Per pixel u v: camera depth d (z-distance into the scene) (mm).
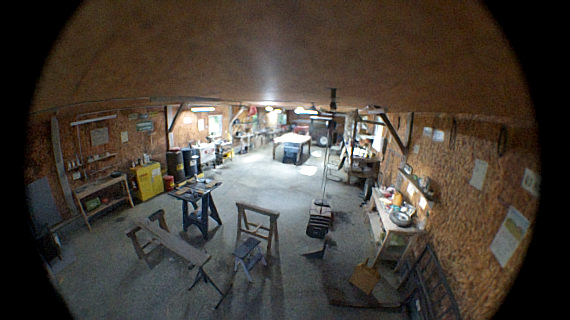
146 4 220
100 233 2125
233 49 718
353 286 1978
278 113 15036
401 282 1708
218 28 476
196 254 1634
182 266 2128
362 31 440
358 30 440
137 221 1905
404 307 1352
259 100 4677
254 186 5263
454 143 1440
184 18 358
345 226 3445
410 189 2666
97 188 2338
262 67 1098
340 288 1972
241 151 8818
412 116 2742
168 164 4632
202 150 5734
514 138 466
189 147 5617
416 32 325
